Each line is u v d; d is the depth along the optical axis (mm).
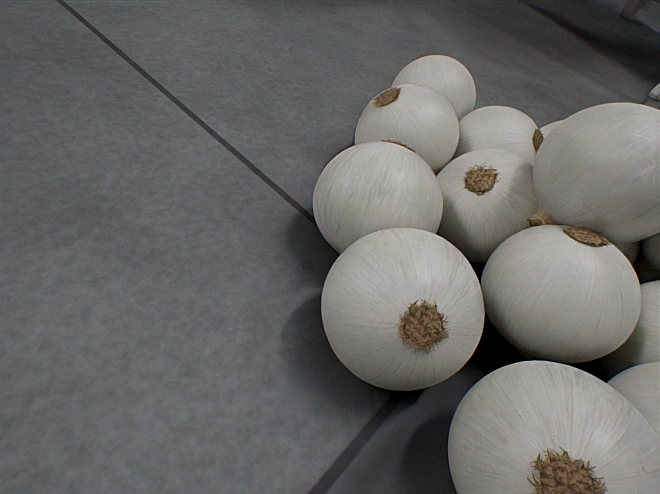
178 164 300
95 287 219
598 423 151
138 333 209
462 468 170
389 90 316
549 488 144
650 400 191
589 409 155
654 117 217
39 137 279
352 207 232
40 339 194
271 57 459
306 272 267
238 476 180
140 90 347
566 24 1068
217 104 366
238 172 314
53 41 358
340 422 208
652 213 217
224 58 426
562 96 665
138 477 169
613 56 972
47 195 249
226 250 260
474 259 294
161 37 417
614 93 763
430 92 311
